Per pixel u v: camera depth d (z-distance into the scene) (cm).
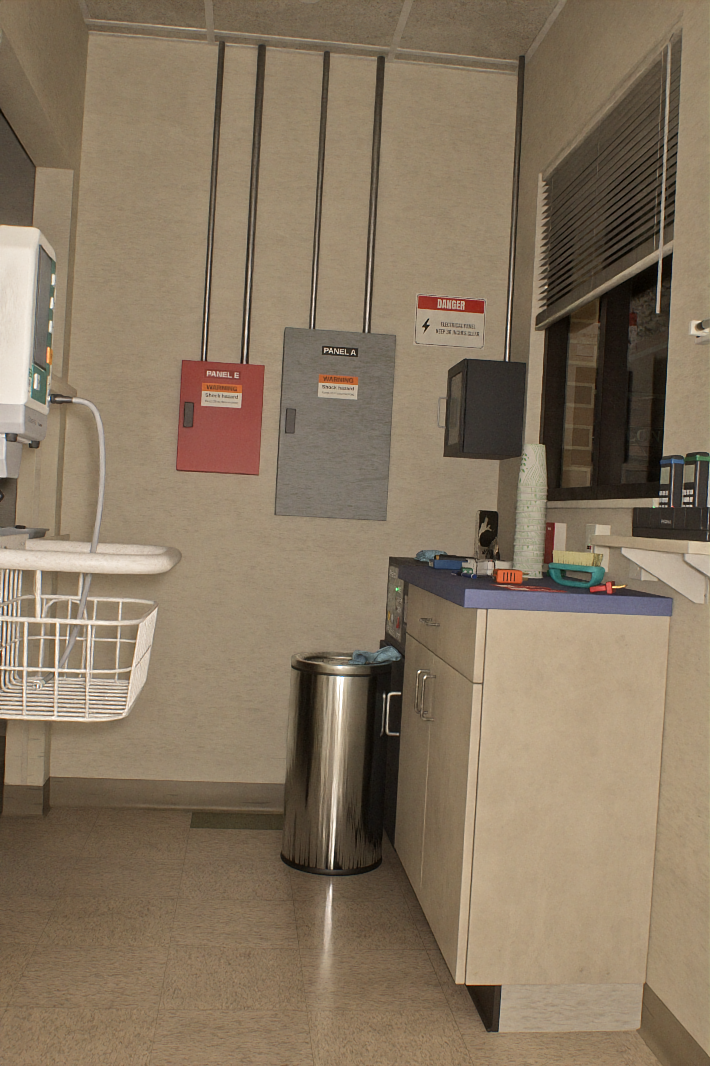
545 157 316.5
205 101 343.4
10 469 117.6
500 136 354.5
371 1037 200.6
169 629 345.7
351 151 349.1
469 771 203.5
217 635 347.5
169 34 337.2
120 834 317.7
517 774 204.4
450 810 217.8
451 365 354.3
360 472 340.5
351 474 340.2
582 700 205.5
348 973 228.9
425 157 351.8
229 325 345.8
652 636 206.9
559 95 304.2
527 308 329.6
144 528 344.1
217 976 223.8
